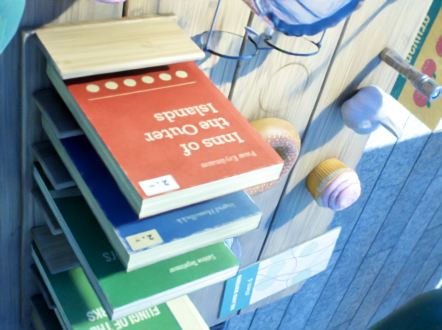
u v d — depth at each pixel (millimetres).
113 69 431
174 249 424
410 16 685
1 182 529
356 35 656
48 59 424
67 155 463
